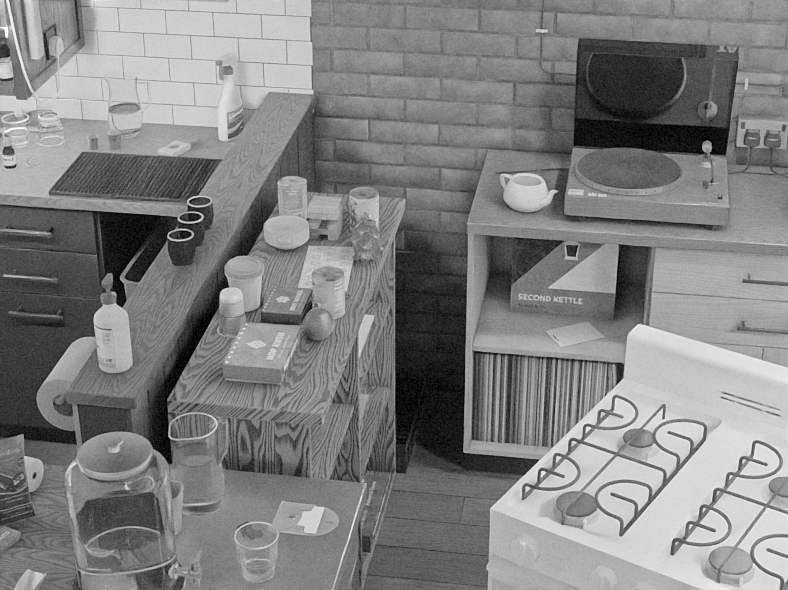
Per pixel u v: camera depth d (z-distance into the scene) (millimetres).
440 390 5129
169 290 3542
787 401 3225
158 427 3341
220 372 3309
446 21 4511
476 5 4472
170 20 4654
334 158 4788
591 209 4179
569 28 4459
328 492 3083
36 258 4452
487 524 4465
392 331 4301
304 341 3429
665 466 3171
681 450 3224
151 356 3272
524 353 4437
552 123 4607
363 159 4767
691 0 4359
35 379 4660
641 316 4607
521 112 4607
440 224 4836
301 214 3979
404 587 4209
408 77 4615
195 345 3588
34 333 4580
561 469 3163
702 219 4139
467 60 4557
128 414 3147
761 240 4109
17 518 3058
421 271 4927
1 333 4600
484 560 4315
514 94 4589
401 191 4798
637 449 3208
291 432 3195
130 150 4626
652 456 3202
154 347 3307
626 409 3368
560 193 4385
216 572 2854
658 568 2839
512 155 4634
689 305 4240
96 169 4488
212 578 2838
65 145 4663
